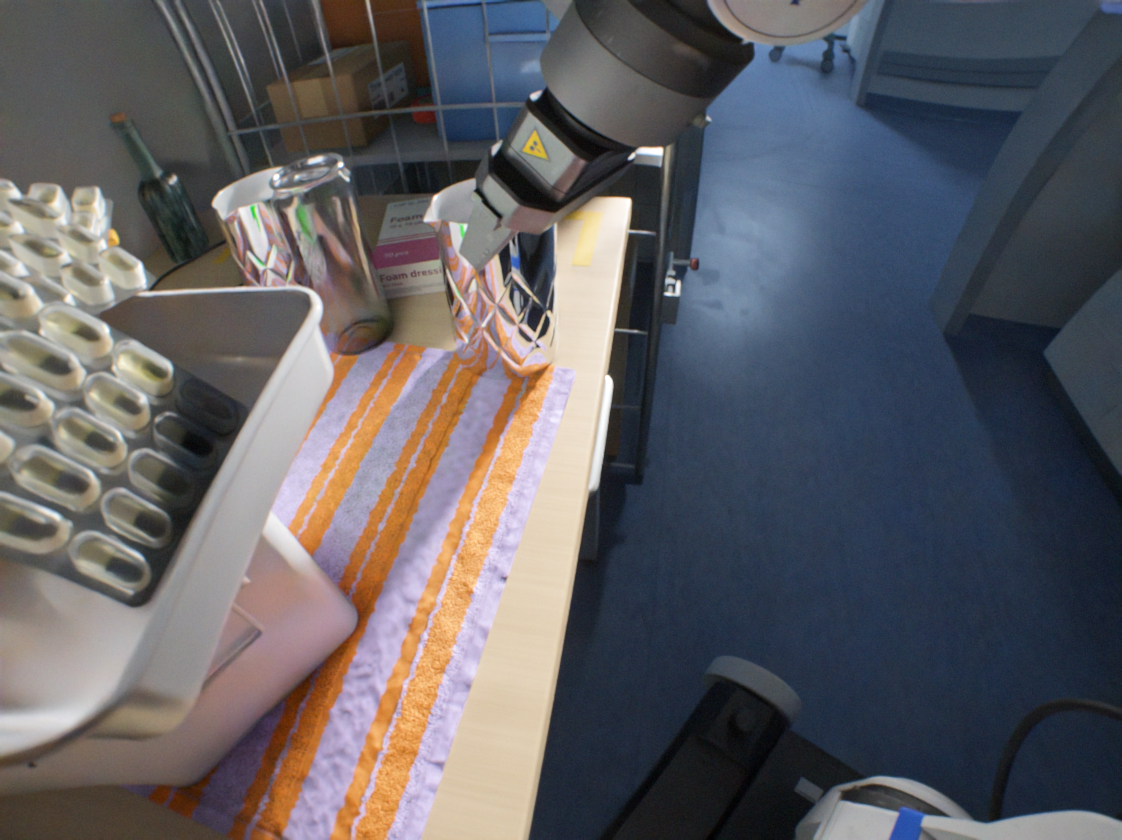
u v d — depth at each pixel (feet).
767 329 5.747
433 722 0.953
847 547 4.122
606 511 4.463
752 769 2.643
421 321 1.691
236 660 0.790
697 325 5.811
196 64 2.045
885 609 3.761
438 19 1.956
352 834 0.815
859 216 7.311
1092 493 4.231
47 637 0.483
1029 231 4.512
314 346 0.632
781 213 7.298
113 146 1.925
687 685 3.555
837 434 4.834
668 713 3.440
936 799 1.253
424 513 1.247
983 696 3.254
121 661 0.466
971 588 3.778
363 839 0.810
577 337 1.611
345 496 1.282
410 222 1.844
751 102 10.390
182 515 0.567
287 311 0.665
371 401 1.471
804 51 13.837
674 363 5.468
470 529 1.218
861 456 4.666
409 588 1.132
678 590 4.008
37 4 1.677
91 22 1.808
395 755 0.911
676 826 2.477
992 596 3.713
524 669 1.031
